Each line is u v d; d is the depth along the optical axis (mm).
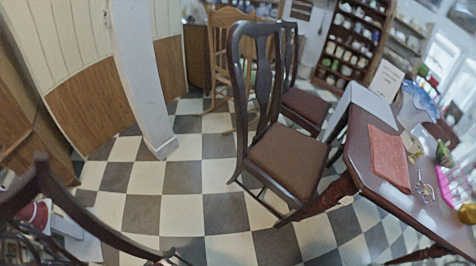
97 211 784
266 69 633
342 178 509
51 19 298
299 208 609
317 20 2078
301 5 2036
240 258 759
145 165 1145
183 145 1337
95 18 614
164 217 887
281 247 817
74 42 576
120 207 863
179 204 970
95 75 885
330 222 932
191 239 814
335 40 1876
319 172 737
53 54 457
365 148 456
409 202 287
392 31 1169
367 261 647
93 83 901
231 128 1542
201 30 1329
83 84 821
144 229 800
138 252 294
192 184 1090
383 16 1209
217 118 1628
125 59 597
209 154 1299
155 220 860
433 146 539
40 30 266
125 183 1003
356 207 1006
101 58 858
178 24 1279
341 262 696
